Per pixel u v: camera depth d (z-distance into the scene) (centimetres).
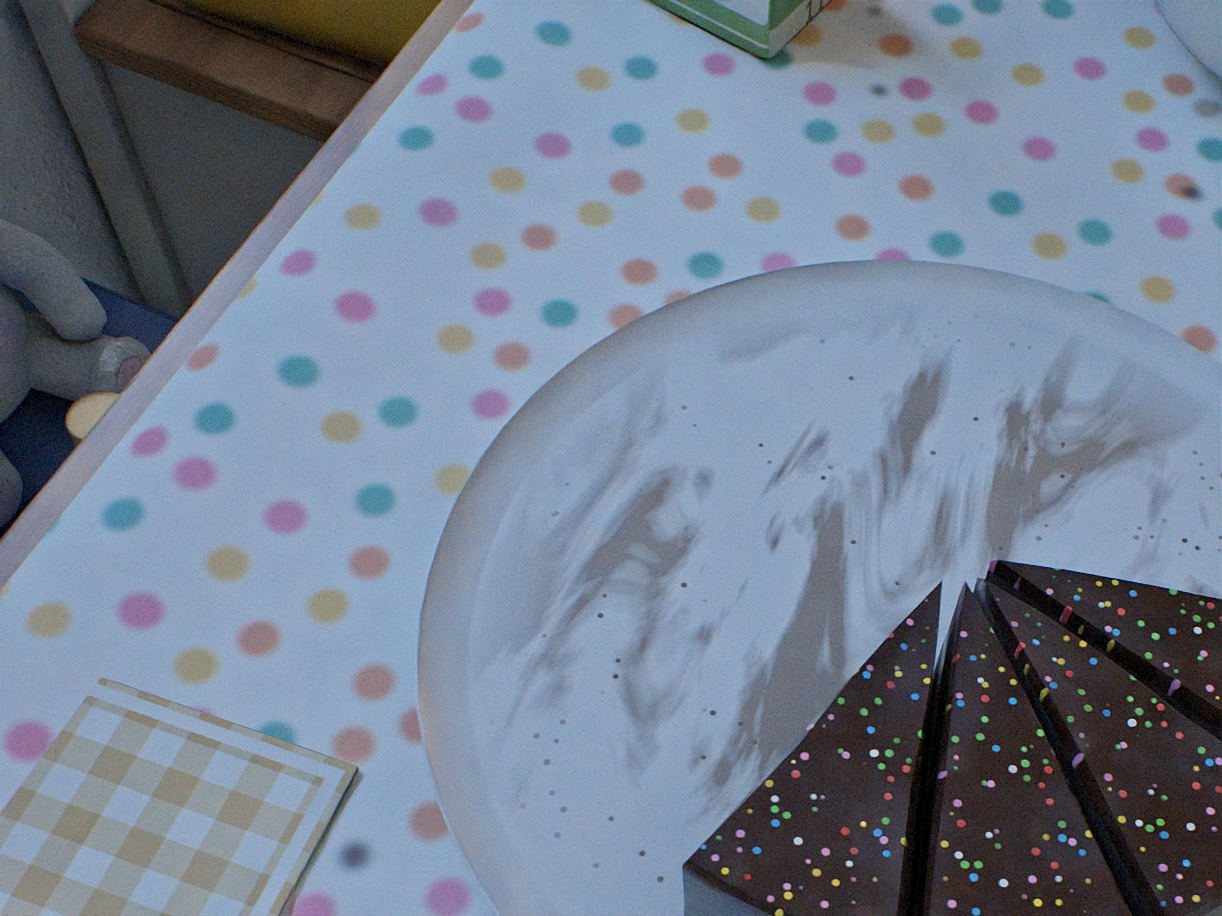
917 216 60.8
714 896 41.2
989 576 46.3
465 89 61.6
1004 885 41.0
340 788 48.2
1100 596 45.3
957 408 55.2
